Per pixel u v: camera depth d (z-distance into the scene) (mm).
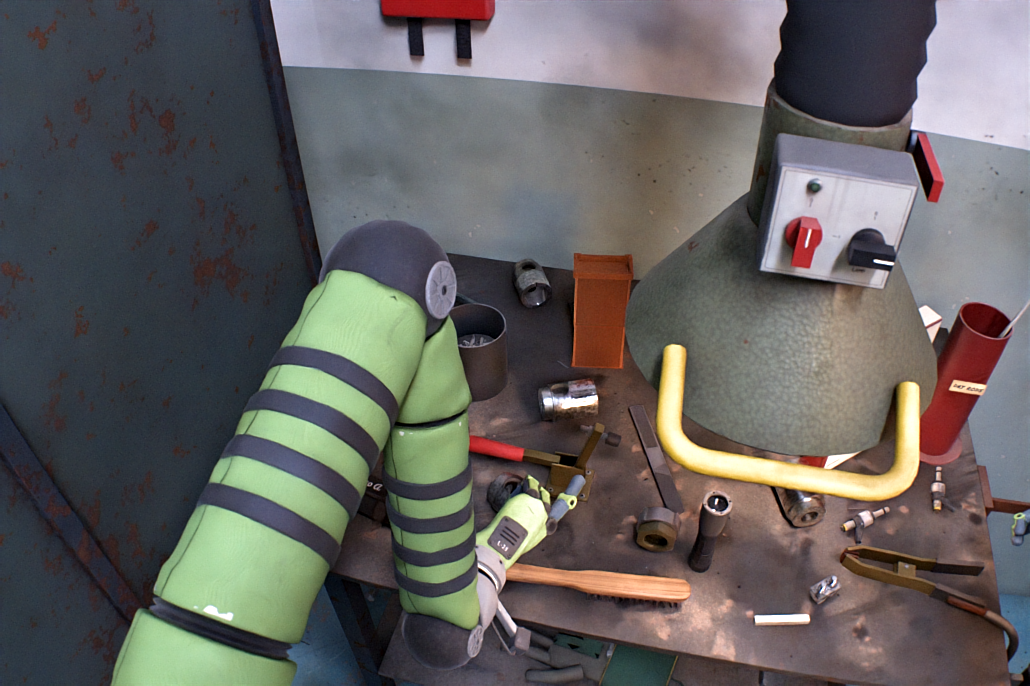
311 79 1320
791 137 471
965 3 939
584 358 1214
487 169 1351
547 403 1108
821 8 428
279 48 1294
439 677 1370
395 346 530
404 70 1263
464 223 1443
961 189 1119
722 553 958
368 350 515
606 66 1165
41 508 905
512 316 1327
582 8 1113
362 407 501
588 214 1356
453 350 618
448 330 607
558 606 912
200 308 1229
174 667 389
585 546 976
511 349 1264
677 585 888
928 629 851
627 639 874
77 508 991
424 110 1304
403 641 1428
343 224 1525
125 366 1062
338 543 481
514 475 1004
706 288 575
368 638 1302
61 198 887
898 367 544
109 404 1037
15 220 819
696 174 1245
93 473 1019
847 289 523
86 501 1009
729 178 1232
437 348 596
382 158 1394
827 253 477
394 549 688
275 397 488
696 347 573
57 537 955
